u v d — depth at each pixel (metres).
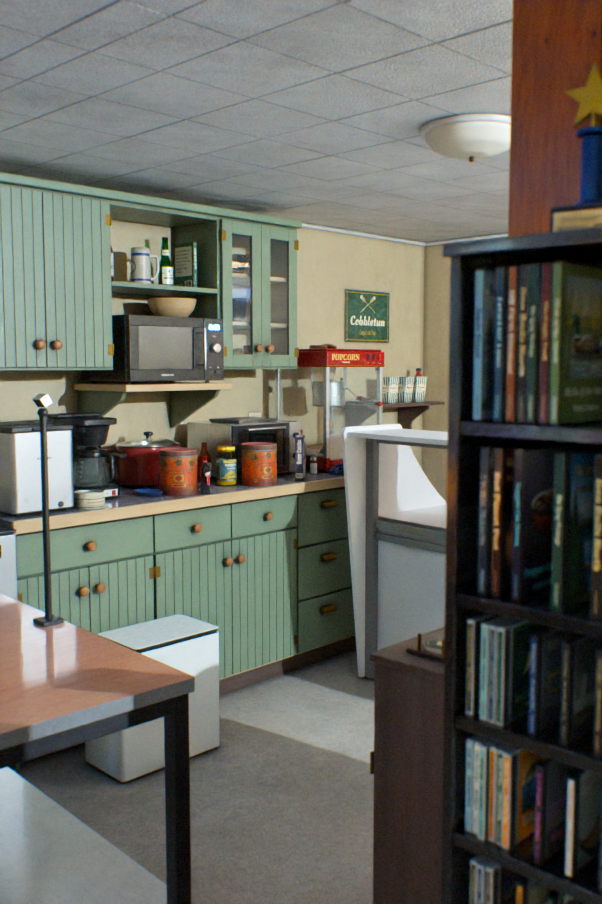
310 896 2.432
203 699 3.298
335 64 2.269
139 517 3.450
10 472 3.099
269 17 1.961
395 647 1.844
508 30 2.033
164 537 3.532
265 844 2.695
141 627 3.327
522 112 1.296
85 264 3.503
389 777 1.806
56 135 2.969
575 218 1.088
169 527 3.546
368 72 2.327
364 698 3.874
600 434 0.991
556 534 1.049
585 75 1.225
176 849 1.975
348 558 4.340
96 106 2.636
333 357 4.359
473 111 2.689
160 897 2.036
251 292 4.144
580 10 1.224
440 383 5.571
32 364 3.369
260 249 4.157
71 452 3.249
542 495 1.113
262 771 3.179
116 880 2.103
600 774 1.019
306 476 4.265
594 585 1.019
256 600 3.915
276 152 3.207
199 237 4.077
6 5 1.895
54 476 3.204
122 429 4.071
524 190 1.302
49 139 3.022
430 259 5.560
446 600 1.149
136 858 2.619
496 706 1.123
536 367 1.053
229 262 4.028
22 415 3.713
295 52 2.183
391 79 2.385
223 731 3.526
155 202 3.707
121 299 4.021
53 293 3.412
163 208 3.774
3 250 3.257
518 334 1.073
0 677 1.961
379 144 3.096
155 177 3.634
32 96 2.539
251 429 4.038
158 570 3.520
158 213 3.800
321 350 4.365
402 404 5.106
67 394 3.857
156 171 3.519
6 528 3.022
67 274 3.450
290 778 3.125
